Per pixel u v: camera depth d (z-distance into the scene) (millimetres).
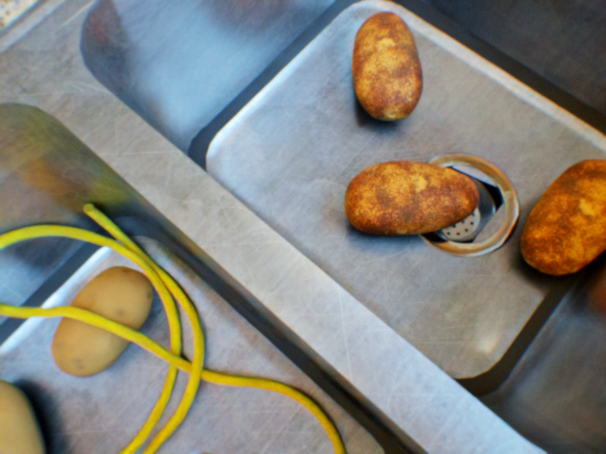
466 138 448
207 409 380
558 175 432
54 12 271
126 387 387
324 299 213
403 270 409
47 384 390
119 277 373
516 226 418
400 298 402
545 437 242
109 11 285
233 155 450
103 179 344
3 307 353
